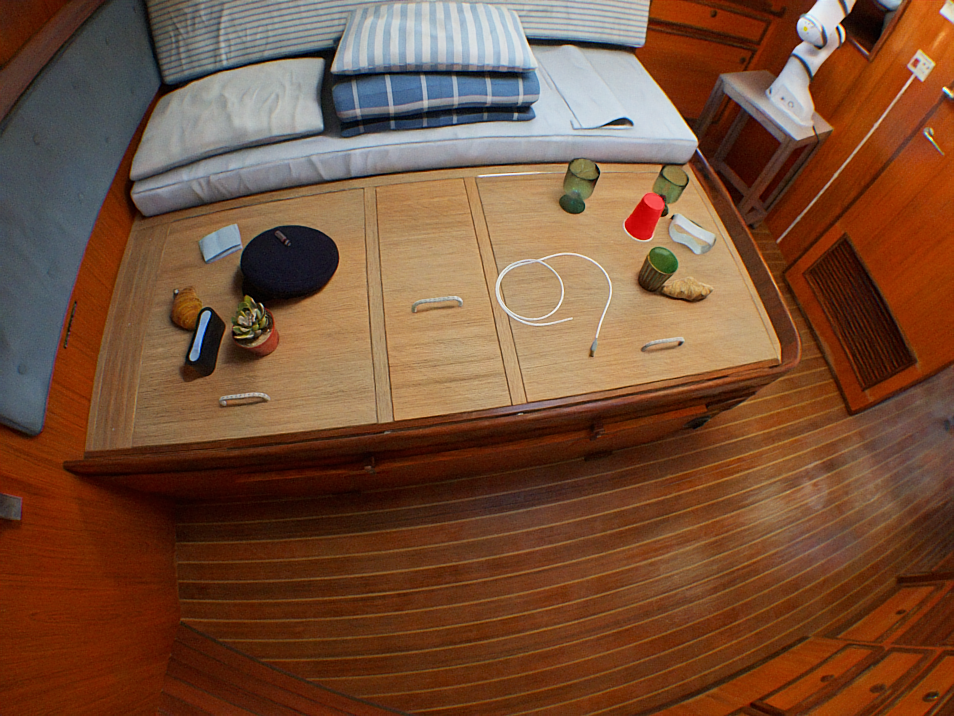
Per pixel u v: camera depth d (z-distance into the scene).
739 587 1.166
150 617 0.902
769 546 1.223
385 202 1.158
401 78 0.993
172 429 0.859
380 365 0.954
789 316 0.994
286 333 0.975
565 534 1.243
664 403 0.932
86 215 0.842
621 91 1.280
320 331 0.982
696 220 1.204
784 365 0.931
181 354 0.937
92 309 0.912
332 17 1.149
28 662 0.450
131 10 0.898
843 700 0.592
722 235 1.188
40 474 0.650
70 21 0.561
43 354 0.681
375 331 0.989
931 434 1.415
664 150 1.237
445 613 1.130
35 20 0.549
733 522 1.262
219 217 1.121
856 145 1.220
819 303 1.516
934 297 0.970
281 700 0.922
